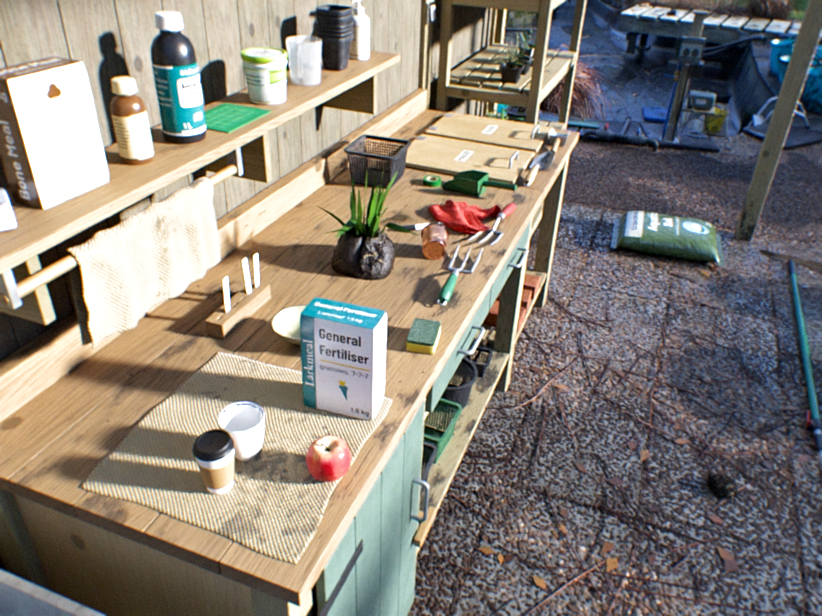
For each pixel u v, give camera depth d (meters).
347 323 1.243
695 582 2.057
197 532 1.108
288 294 1.734
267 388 1.417
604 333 3.168
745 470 2.457
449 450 2.213
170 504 1.152
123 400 1.372
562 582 2.040
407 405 1.390
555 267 3.687
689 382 2.881
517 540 2.163
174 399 1.377
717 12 10.328
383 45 2.651
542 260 3.208
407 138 2.784
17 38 1.210
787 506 2.323
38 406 1.348
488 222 2.138
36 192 1.139
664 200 4.528
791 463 2.499
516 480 2.378
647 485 2.378
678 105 5.284
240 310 1.594
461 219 2.093
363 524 1.257
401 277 1.828
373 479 1.247
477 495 2.311
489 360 2.514
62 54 1.303
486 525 2.209
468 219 2.125
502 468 2.421
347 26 1.964
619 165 5.043
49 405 1.352
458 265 1.895
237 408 1.238
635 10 10.255
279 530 1.115
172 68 1.362
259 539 1.098
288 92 1.813
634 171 4.951
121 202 1.215
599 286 3.535
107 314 1.251
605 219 4.231
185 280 1.436
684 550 2.156
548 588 2.019
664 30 9.845
